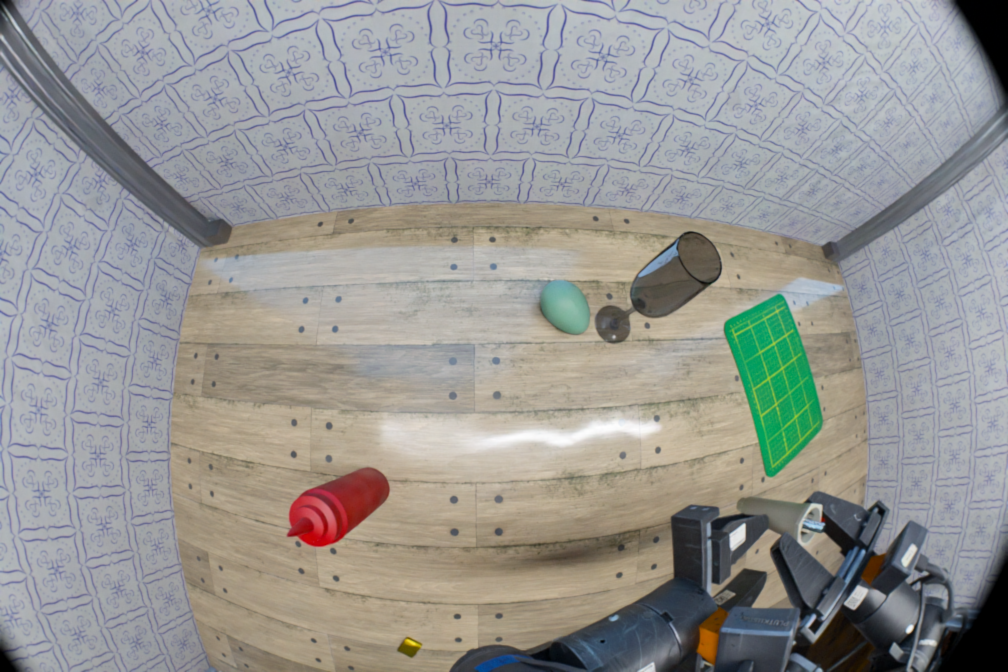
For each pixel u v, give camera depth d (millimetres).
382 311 450
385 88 283
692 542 141
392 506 378
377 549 359
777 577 315
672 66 233
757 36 158
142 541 253
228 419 401
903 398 282
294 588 332
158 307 380
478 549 363
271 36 189
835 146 241
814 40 122
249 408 407
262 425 401
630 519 371
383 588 342
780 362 428
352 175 418
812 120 223
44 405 140
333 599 332
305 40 206
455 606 337
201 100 230
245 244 484
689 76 239
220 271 470
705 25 172
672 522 159
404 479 388
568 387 423
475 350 436
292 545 353
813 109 207
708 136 317
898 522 200
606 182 440
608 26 205
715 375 426
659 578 341
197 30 146
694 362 432
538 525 372
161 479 340
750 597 131
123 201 274
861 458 363
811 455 379
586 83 277
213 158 325
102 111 160
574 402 418
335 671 287
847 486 349
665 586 141
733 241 496
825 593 90
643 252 482
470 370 429
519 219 493
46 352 153
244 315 447
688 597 121
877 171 233
